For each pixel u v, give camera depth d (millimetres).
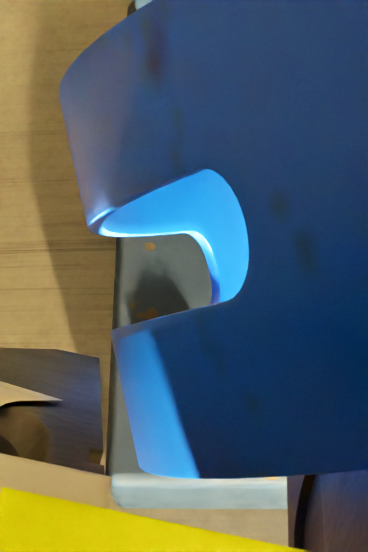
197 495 343
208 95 103
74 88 124
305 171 97
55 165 406
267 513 351
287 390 101
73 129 129
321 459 99
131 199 117
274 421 103
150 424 122
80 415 97
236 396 106
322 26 94
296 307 99
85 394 108
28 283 391
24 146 410
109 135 117
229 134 102
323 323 97
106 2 428
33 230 398
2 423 93
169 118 108
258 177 100
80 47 422
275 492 338
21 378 110
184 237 366
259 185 100
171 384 115
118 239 370
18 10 432
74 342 381
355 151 94
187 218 170
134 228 156
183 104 106
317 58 95
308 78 96
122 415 348
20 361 120
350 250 95
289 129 97
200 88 104
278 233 99
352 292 95
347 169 94
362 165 93
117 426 347
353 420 97
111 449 345
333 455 98
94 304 384
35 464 70
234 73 101
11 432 92
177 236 366
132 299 361
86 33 424
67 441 86
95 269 389
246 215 102
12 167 408
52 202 401
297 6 95
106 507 68
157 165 110
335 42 94
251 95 100
